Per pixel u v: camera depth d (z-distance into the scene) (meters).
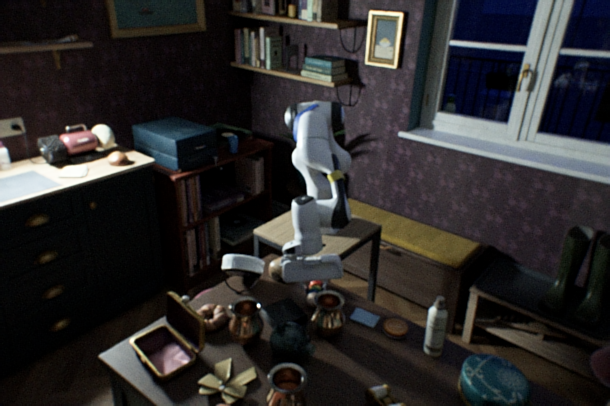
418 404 1.273
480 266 2.965
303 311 1.535
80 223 2.540
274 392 1.169
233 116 3.744
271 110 3.735
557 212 2.659
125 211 2.719
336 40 3.174
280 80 3.582
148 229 2.874
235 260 1.626
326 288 1.694
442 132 3.057
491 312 2.864
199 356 1.401
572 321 2.445
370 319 1.549
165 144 2.810
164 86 3.205
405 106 3.008
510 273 2.820
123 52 2.935
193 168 2.905
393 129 3.111
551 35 2.569
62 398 2.428
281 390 1.146
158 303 3.050
